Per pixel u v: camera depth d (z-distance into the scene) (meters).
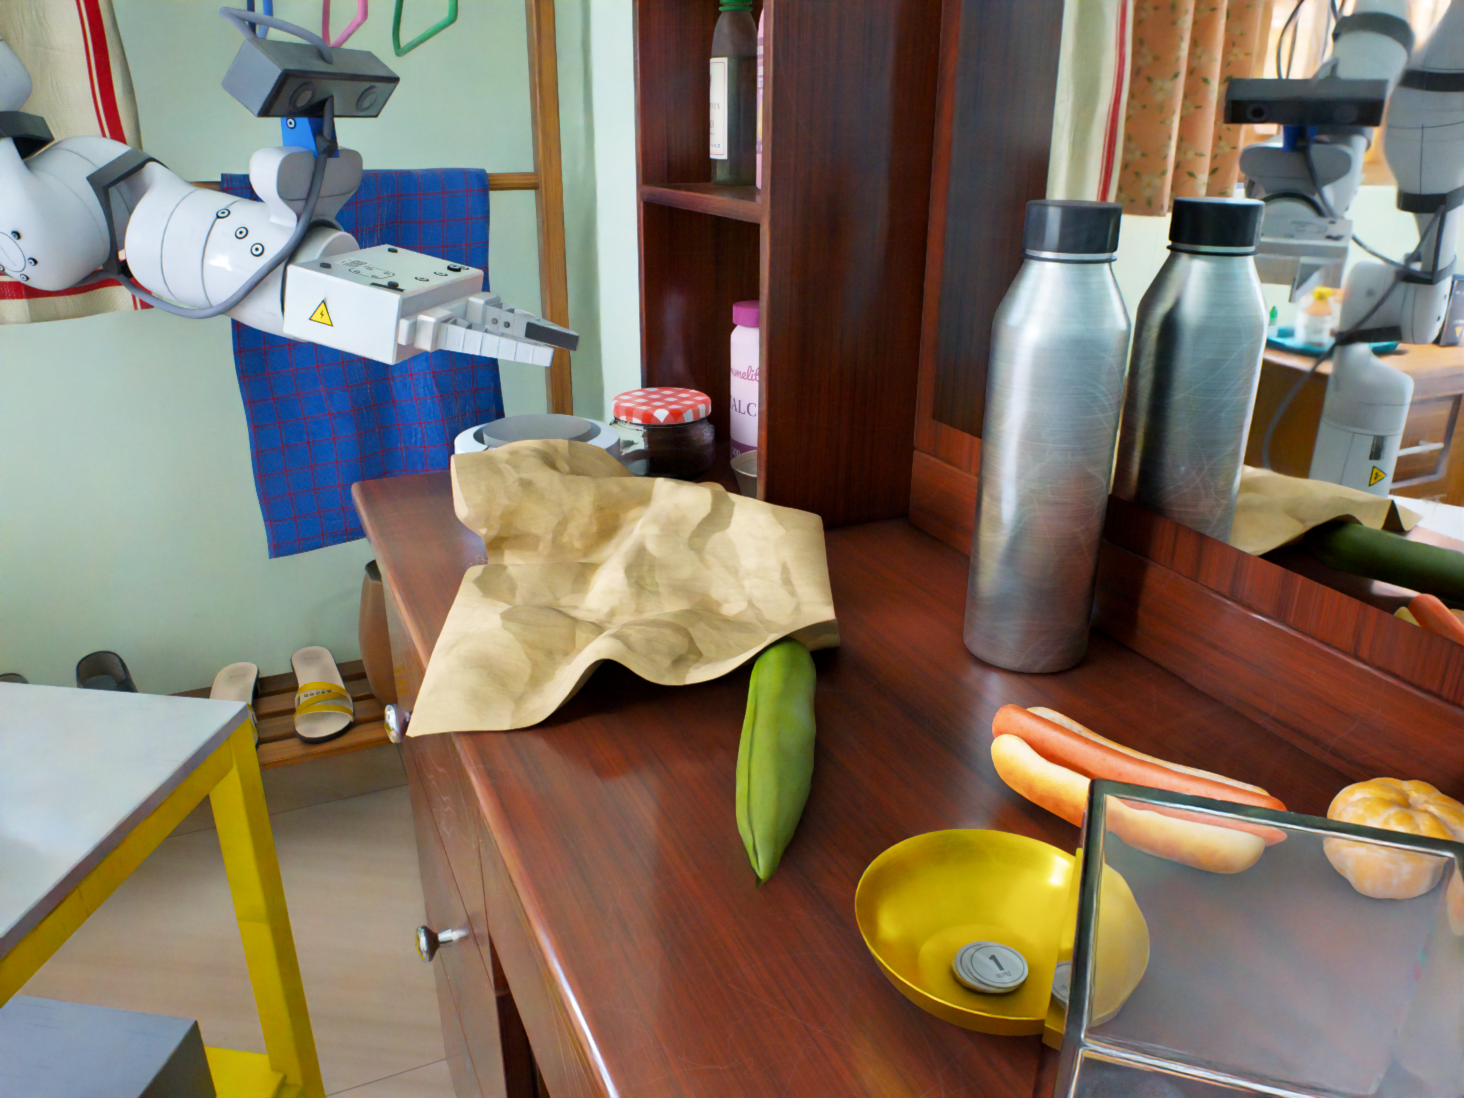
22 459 1.523
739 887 0.444
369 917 1.492
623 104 1.390
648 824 0.484
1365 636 0.496
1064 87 0.614
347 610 1.802
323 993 1.359
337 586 1.782
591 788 0.509
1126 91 0.573
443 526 0.831
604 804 0.498
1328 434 0.496
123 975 1.380
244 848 0.959
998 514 0.592
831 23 0.692
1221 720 0.568
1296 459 0.514
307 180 0.596
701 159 0.939
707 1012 0.382
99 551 1.608
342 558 1.770
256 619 1.743
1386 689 0.491
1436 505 0.453
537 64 1.429
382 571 0.776
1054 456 0.565
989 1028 0.348
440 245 1.458
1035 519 0.580
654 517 0.719
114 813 0.785
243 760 0.937
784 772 0.471
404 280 0.600
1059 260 0.541
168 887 1.542
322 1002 1.345
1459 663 0.456
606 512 0.746
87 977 1.375
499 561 0.757
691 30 0.897
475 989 0.790
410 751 0.965
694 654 0.596
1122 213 0.590
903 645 0.649
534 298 1.756
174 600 1.679
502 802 0.498
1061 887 0.417
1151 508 0.605
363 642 1.572
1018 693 0.595
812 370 0.774
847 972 0.400
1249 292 0.523
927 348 0.782
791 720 0.502
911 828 0.482
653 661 0.571
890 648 0.645
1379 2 0.440
